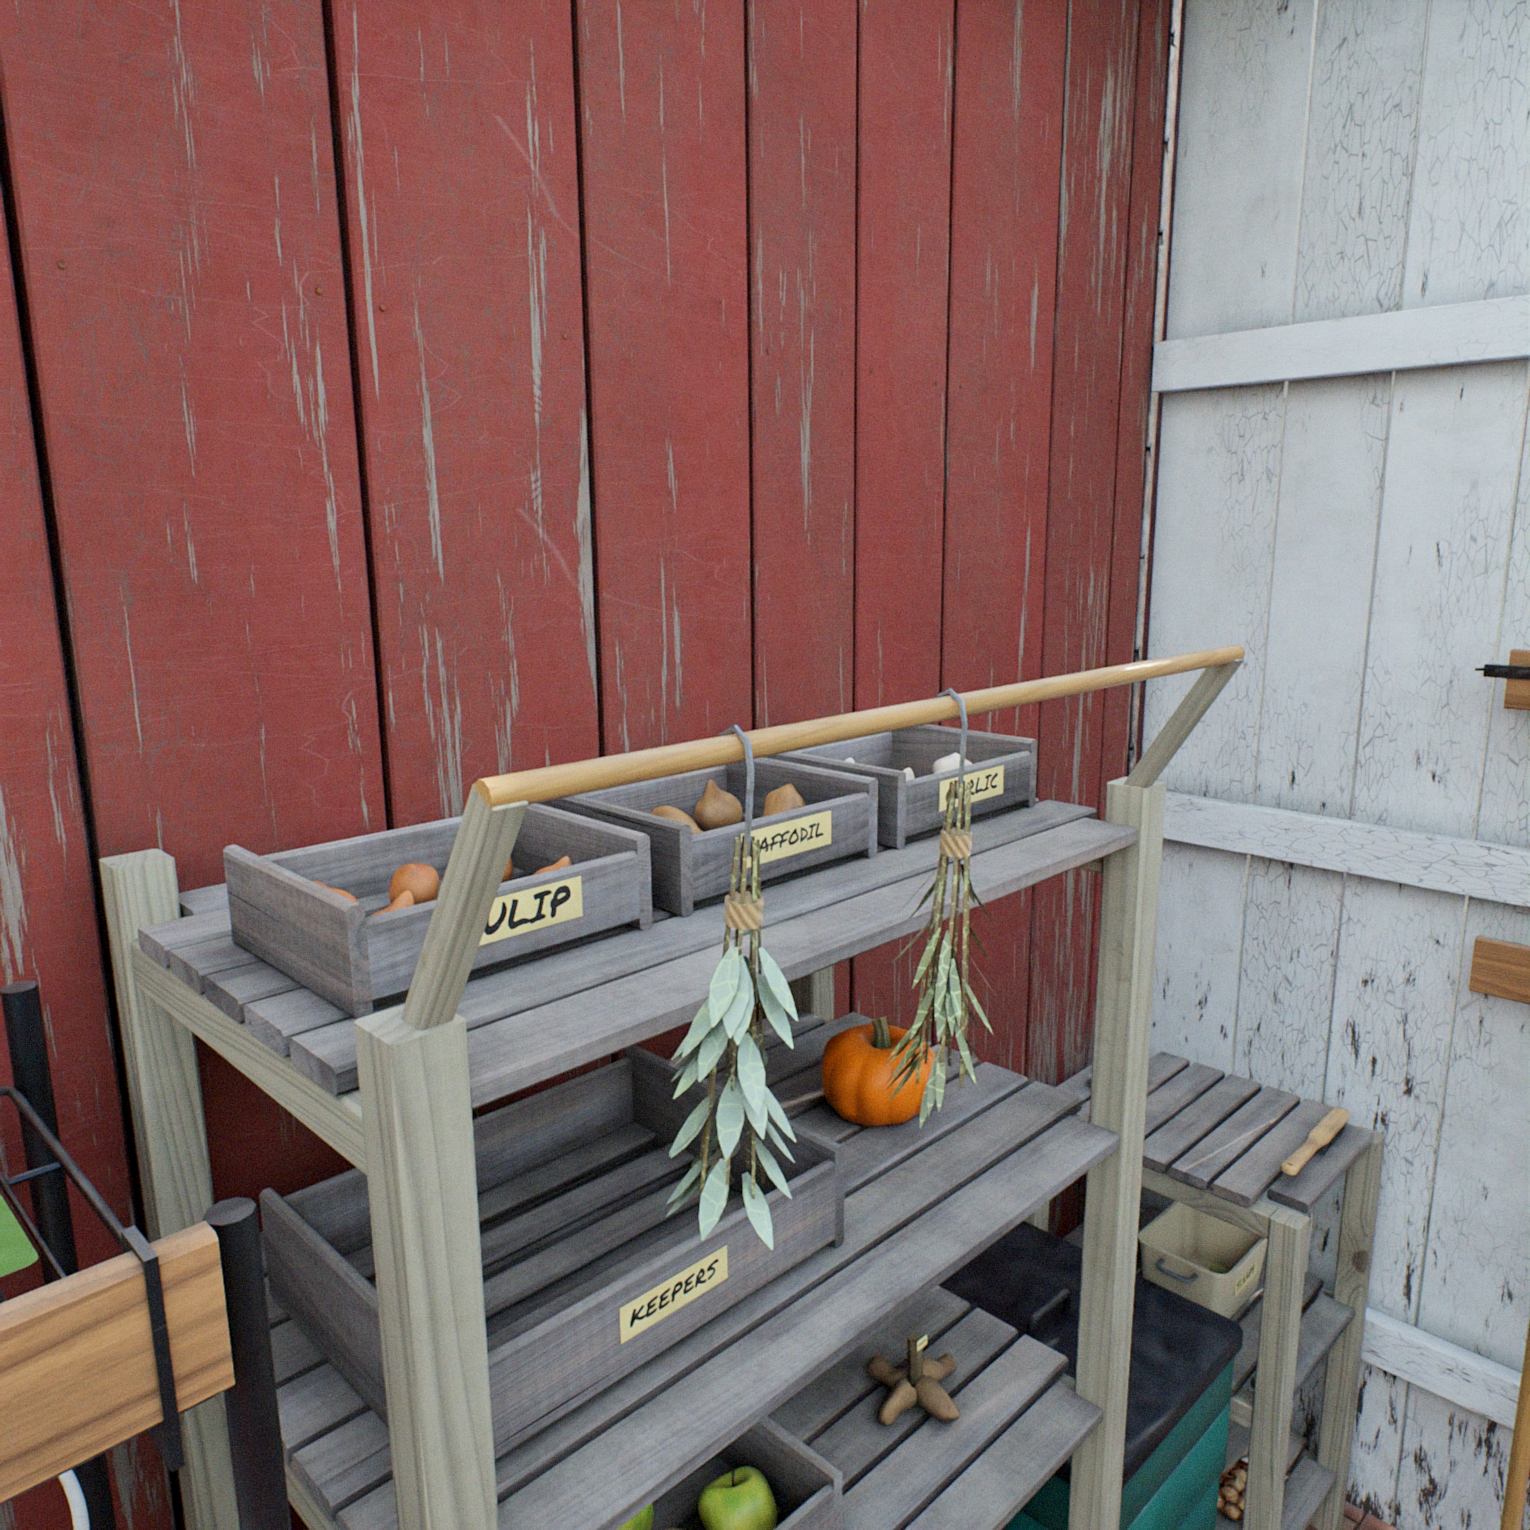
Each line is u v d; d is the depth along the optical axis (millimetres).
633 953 830
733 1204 1083
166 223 941
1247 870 2154
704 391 1363
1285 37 1892
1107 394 2006
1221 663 1060
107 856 975
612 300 1254
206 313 972
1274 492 2012
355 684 1109
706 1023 652
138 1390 535
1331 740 2007
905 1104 1231
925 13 1547
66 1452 516
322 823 1105
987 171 1685
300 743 1079
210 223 964
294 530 1048
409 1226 615
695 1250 909
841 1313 955
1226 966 2204
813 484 1516
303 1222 919
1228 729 2133
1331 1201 2125
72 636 936
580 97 1196
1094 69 1842
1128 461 2086
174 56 929
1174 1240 2144
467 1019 720
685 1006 746
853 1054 1249
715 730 1451
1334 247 1889
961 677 1812
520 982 779
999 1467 1221
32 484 900
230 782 1038
